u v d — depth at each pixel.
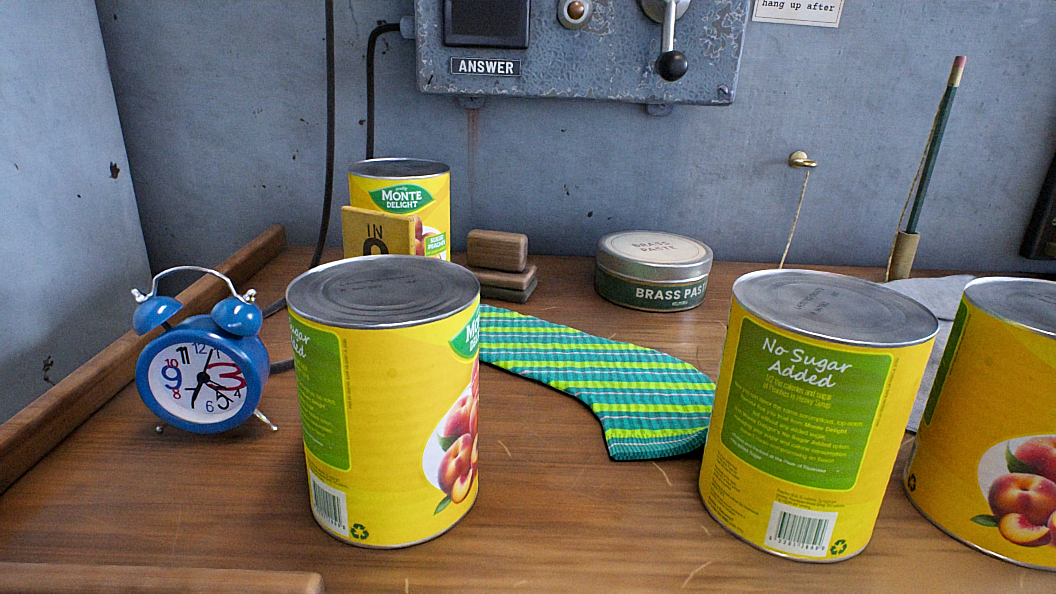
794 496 0.247
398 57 0.549
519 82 0.443
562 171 0.587
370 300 0.237
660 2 0.409
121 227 0.552
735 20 0.427
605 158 0.582
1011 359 0.243
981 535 0.264
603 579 0.246
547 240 0.613
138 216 0.576
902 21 0.536
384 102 0.564
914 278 0.535
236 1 0.533
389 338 0.219
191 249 0.619
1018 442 0.246
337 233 0.612
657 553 0.259
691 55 0.435
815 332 0.225
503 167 0.586
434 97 0.562
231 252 0.620
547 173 0.588
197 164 0.587
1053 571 0.258
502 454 0.317
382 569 0.246
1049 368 0.233
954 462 0.269
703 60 0.437
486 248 0.499
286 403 0.352
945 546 0.269
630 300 0.491
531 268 0.515
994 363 0.249
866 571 0.254
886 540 0.271
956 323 0.272
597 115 0.567
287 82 0.558
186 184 0.594
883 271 0.602
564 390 0.371
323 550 0.254
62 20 0.473
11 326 0.436
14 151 0.433
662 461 0.316
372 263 0.275
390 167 0.472
